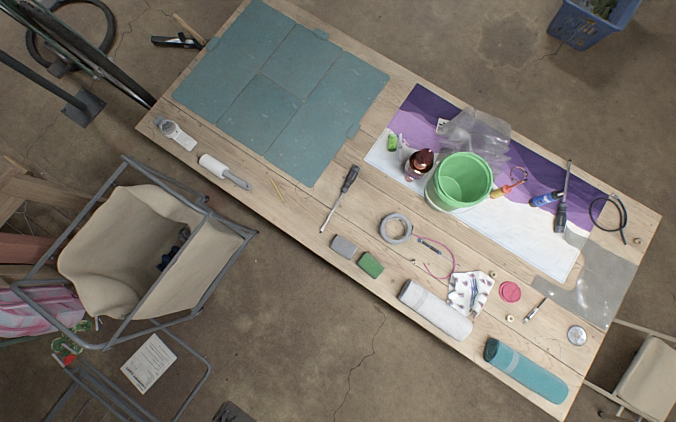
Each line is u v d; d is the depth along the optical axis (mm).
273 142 1138
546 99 2055
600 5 2155
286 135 1139
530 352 985
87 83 2119
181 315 1806
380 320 1788
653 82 2071
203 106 1167
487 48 2137
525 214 1073
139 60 2150
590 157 1971
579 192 1086
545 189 1090
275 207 1089
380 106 1163
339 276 1840
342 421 1685
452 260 1038
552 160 1112
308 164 1116
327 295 1819
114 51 2167
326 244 1061
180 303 1481
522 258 1043
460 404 1695
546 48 2132
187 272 1339
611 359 1732
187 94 1178
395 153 1123
